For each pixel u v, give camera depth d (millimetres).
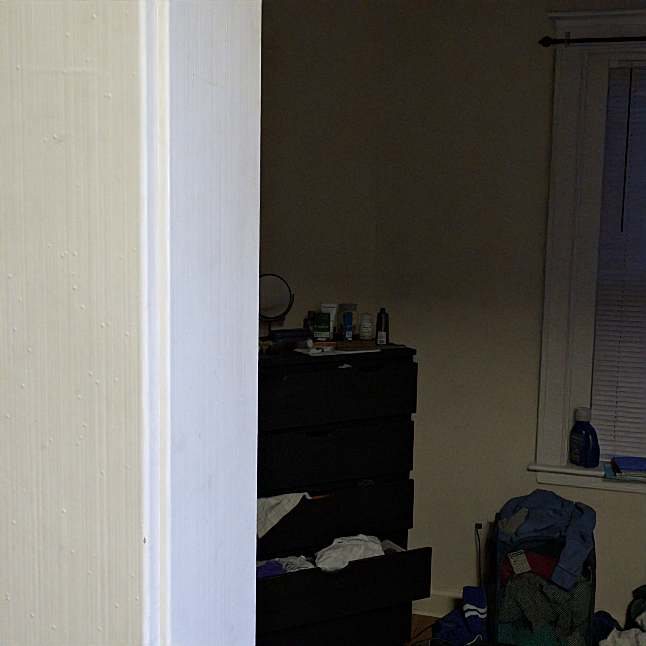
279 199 3811
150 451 553
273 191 3794
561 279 3822
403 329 4052
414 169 3959
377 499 3563
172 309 556
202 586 621
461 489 4062
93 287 546
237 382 660
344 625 3551
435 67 3885
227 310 636
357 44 3888
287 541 3405
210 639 639
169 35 534
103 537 563
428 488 4104
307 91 3810
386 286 4052
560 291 3829
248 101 651
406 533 3684
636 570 3892
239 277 653
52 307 555
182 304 569
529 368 3919
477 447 4021
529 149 3817
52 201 547
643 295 3854
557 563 3502
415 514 4134
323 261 3937
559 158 3770
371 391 3492
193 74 566
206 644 633
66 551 572
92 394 554
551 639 3556
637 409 3916
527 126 3809
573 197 3774
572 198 3774
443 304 3990
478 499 4046
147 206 533
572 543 3482
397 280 4035
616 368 3919
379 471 3566
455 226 3938
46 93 540
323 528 3468
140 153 528
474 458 4030
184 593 595
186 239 569
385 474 3634
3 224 558
